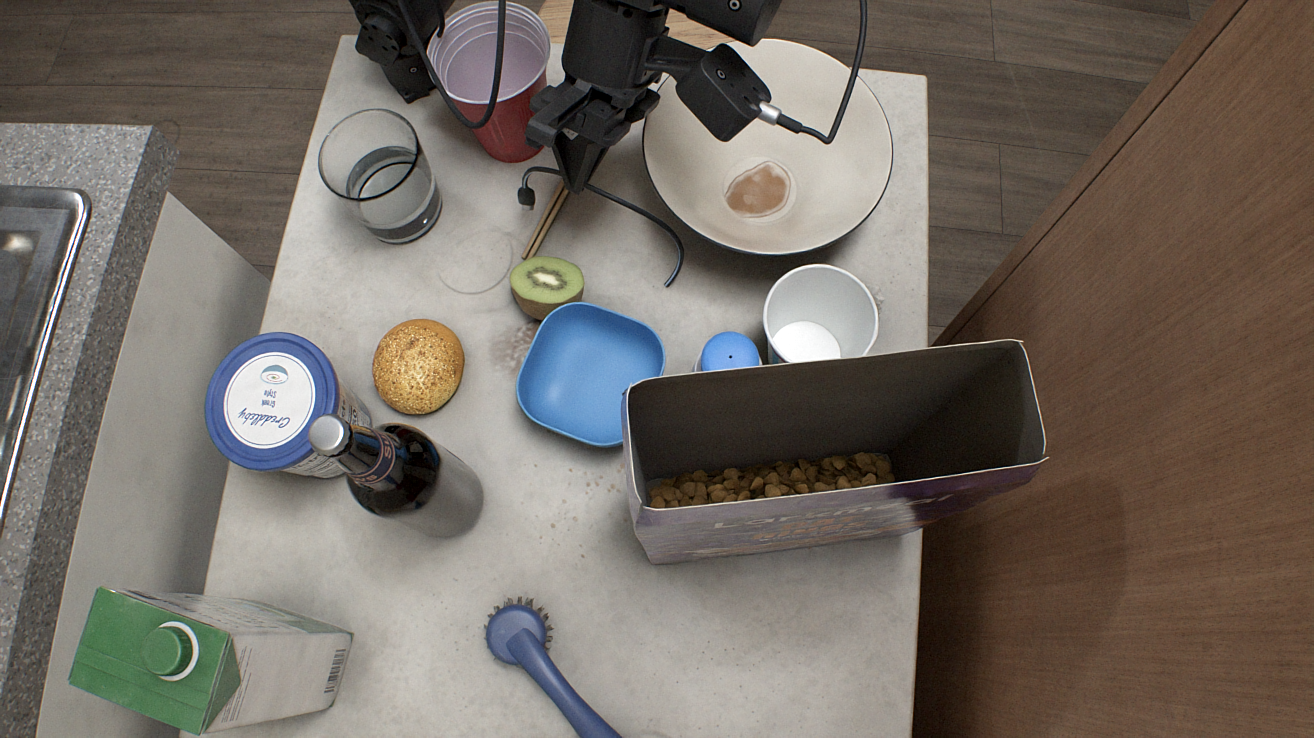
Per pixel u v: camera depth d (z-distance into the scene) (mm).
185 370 628
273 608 601
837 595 626
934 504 432
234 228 1533
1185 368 370
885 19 1653
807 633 619
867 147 657
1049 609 494
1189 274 373
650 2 464
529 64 692
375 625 621
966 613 649
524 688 609
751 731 599
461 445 660
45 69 1653
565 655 615
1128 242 438
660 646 617
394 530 642
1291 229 297
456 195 722
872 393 469
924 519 513
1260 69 320
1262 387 310
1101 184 476
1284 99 303
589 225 713
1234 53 340
